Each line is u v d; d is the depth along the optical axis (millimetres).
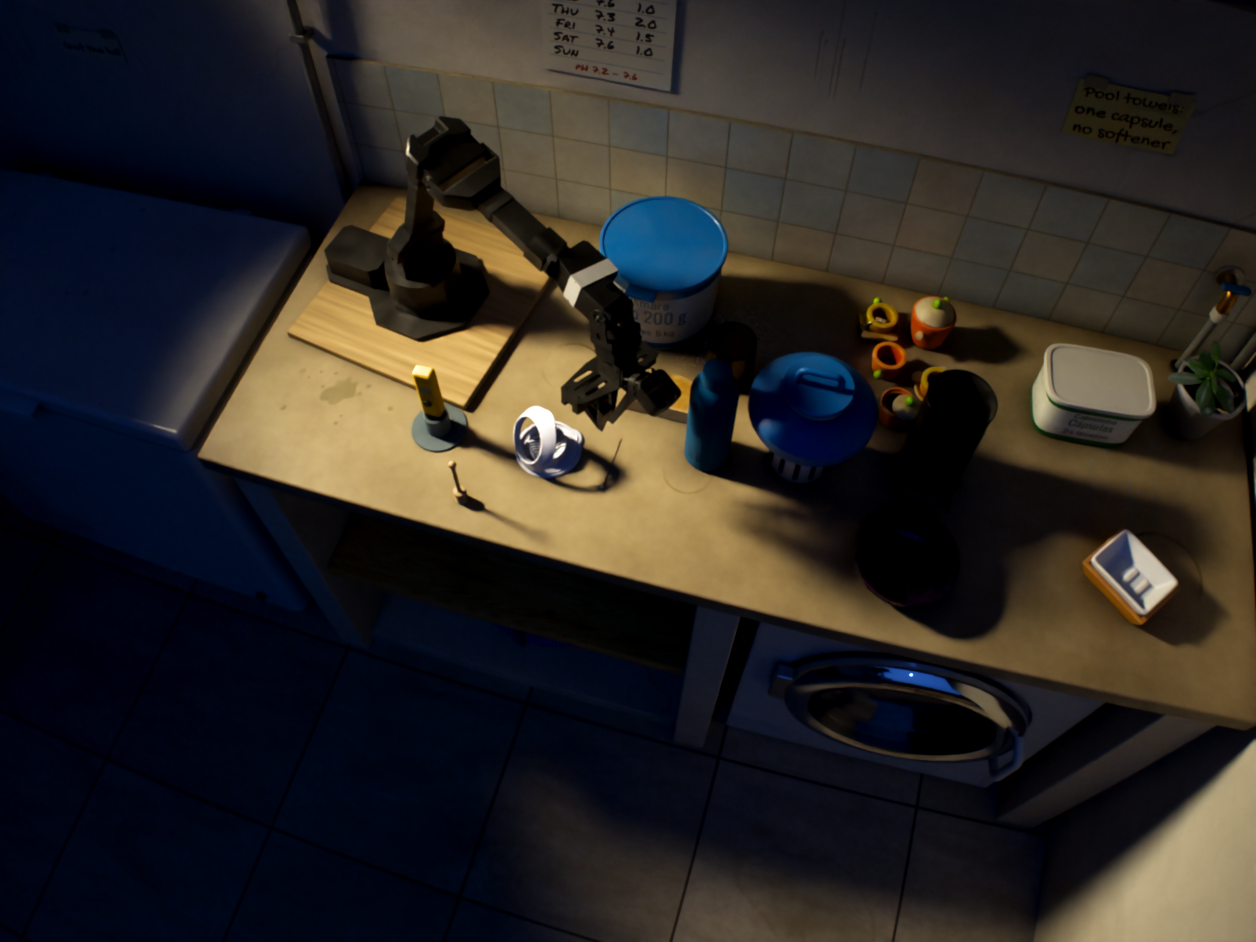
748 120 1532
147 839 2036
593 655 2216
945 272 1644
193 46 1762
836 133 1498
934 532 1394
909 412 1491
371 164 1873
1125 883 1513
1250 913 1108
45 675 2267
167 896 1963
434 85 1660
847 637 1362
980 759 1733
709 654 1639
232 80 1808
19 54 1923
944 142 1445
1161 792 1492
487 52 1580
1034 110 1347
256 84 1798
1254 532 1417
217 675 2264
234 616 2352
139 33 1773
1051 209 1465
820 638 1602
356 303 1720
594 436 1559
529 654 2223
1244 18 1120
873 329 1632
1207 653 1291
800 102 1473
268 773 2125
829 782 2067
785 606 1380
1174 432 1507
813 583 1398
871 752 1864
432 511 1493
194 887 1975
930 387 1372
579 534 1461
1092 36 1223
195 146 2003
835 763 2090
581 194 1769
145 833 2044
